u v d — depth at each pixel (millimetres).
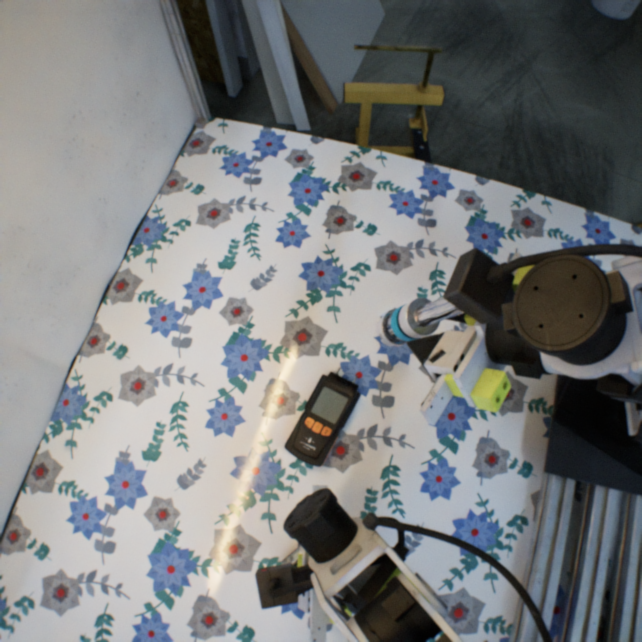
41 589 586
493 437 672
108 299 752
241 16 1641
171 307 747
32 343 605
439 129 1837
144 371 708
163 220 809
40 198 544
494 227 805
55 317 637
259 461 660
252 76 1945
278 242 790
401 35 2074
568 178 1757
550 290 246
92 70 555
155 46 673
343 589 415
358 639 317
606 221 816
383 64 1987
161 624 575
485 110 1886
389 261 778
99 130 615
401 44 2047
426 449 667
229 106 1883
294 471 655
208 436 672
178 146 858
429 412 354
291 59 1526
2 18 406
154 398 692
